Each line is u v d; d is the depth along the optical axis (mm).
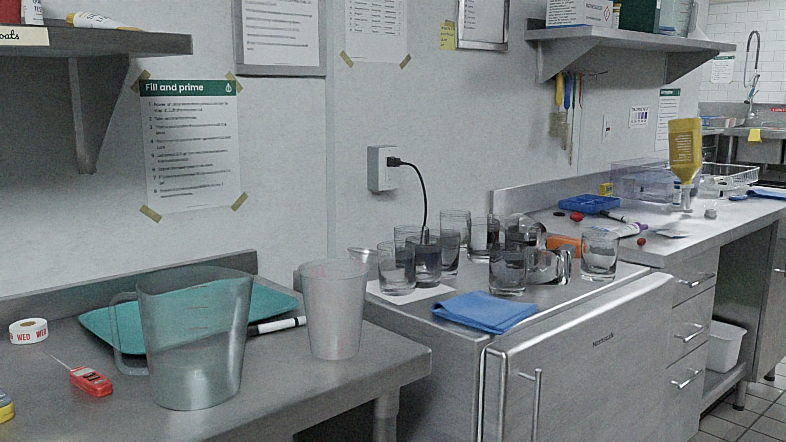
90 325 1117
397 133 1755
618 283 1451
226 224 1435
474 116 1969
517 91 2100
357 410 1400
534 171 2242
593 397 1314
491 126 2035
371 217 1738
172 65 1292
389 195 1772
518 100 2112
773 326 2576
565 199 2321
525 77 2118
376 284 1411
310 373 977
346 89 1608
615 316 1324
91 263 1244
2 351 1050
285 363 1012
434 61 1810
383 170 1673
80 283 1217
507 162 2125
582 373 1263
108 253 1264
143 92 1259
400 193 1801
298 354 1046
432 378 1204
